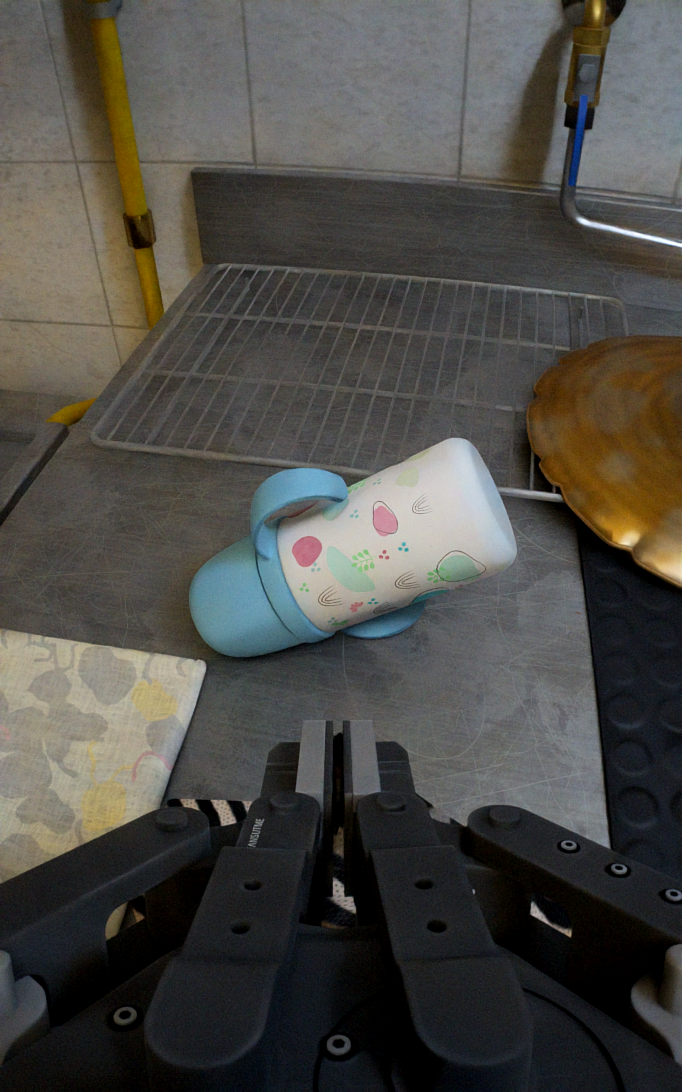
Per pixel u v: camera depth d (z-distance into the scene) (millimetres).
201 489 532
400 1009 78
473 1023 70
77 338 922
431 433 572
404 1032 75
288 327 651
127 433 580
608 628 435
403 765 154
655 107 604
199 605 398
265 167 722
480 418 584
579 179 663
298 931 98
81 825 355
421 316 697
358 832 124
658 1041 85
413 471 360
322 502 386
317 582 370
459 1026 69
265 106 679
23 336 937
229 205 733
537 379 621
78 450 567
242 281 755
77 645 426
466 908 92
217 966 78
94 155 747
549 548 486
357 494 372
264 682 419
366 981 87
